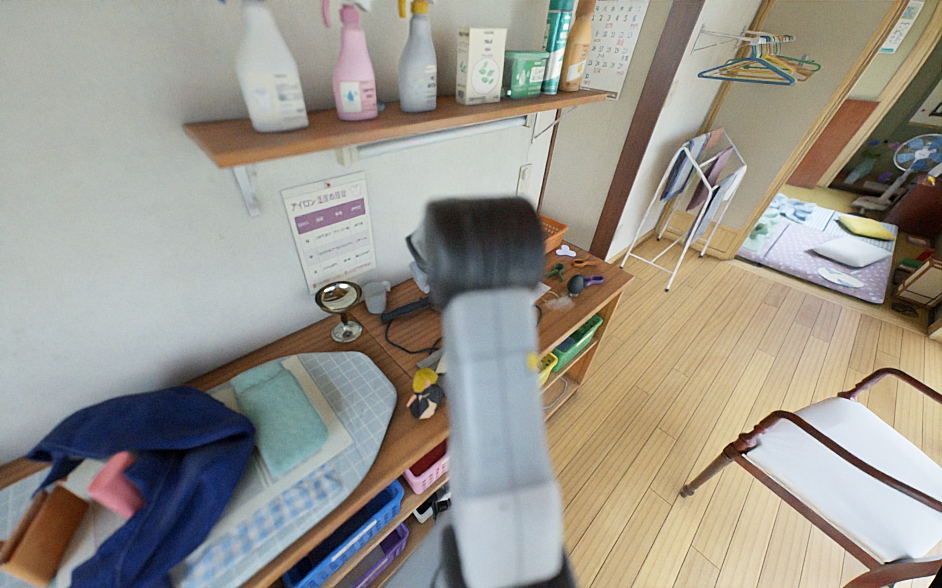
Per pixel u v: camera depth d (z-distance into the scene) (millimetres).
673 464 1451
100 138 539
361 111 653
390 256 1069
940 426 1662
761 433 1033
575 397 1695
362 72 618
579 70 1027
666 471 1427
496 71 822
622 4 1892
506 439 288
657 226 3030
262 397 705
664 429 1576
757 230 2891
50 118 501
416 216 1061
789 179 4201
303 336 946
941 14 3177
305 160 756
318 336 949
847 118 3790
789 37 1914
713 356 1945
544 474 292
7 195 510
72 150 527
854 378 1867
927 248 2798
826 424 1112
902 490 805
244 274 788
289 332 951
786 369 1893
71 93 502
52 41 472
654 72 1837
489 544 278
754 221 2582
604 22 1985
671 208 2907
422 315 1033
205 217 680
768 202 2483
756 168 2412
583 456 1462
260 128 563
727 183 2121
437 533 522
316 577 754
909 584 1174
